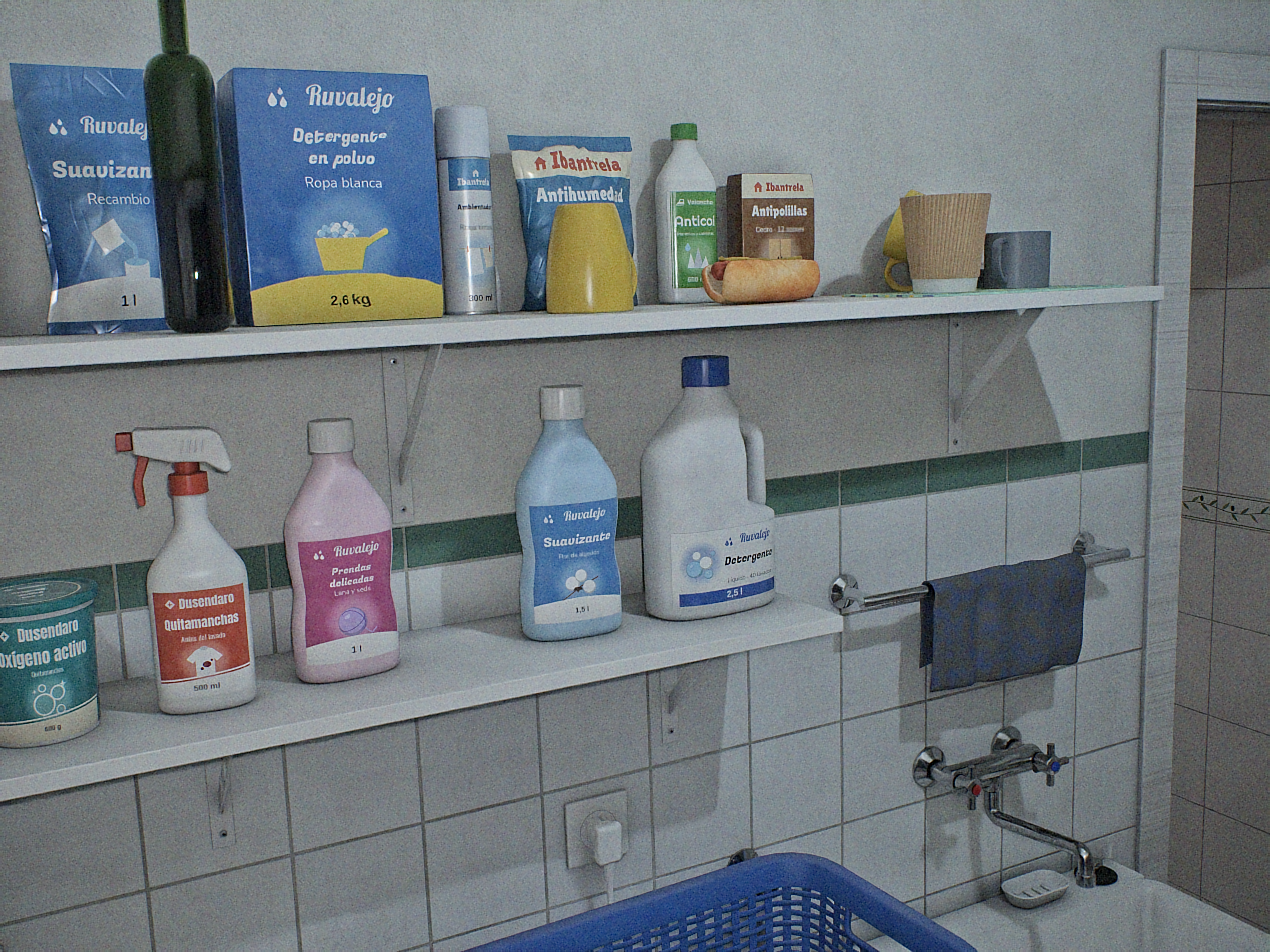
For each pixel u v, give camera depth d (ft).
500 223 4.570
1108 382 6.159
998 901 6.170
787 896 5.048
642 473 4.599
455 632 4.559
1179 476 6.440
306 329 3.505
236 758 4.362
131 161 3.766
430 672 4.106
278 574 4.348
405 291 4.035
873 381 5.471
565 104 4.630
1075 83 5.806
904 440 5.596
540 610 4.368
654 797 5.205
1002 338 5.794
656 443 4.558
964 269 4.675
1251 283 9.713
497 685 3.970
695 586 4.570
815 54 5.116
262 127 3.773
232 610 3.778
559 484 4.313
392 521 4.521
